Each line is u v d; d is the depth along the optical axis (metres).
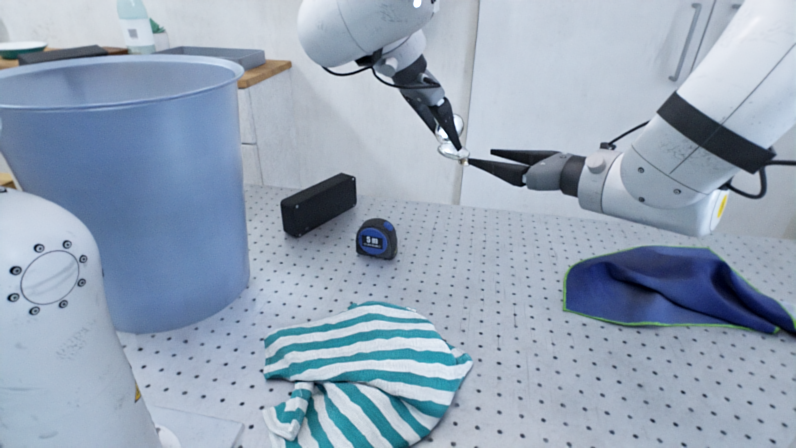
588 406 0.526
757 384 0.560
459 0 1.097
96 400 0.334
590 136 1.181
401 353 0.512
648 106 1.119
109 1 1.262
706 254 0.818
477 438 0.487
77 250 0.291
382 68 0.524
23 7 1.319
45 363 0.294
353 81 1.246
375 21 0.414
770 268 0.787
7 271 0.254
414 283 0.729
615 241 0.858
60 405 0.313
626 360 0.591
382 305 0.581
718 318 0.665
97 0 1.267
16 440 0.315
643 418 0.513
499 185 1.298
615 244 0.848
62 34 1.338
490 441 0.484
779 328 0.651
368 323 0.551
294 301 0.684
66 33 1.334
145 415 0.397
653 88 1.097
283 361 0.556
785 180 1.146
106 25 1.299
